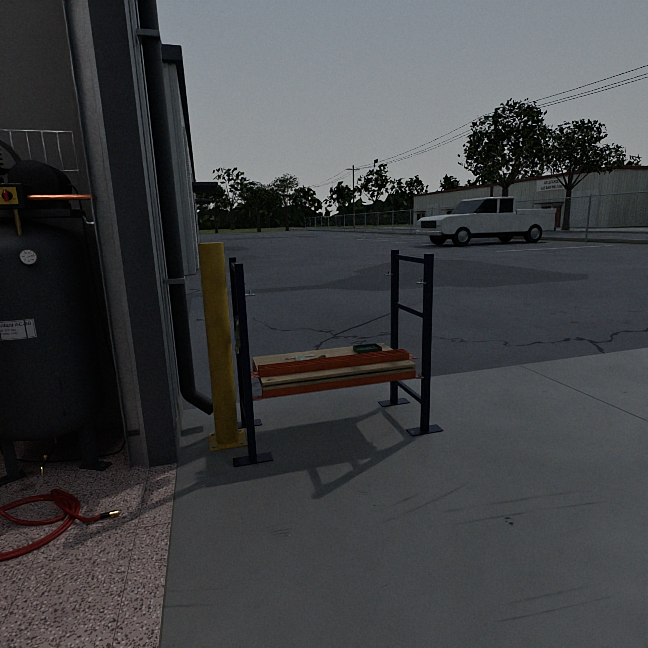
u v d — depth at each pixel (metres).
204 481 1.875
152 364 1.904
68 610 1.258
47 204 1.752
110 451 2.149
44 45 1.970
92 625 1.208
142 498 1.769
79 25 1.619
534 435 2.192
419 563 1.395
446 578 1.334
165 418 1.969
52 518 1.661
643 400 2.569
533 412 2.451
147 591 1.316
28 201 1.654
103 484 1.873
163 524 1.611
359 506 1.682
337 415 2.481
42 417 1.794
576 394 2.681
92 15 1.589
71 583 1.354
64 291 1.794
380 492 1.766
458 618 1.199
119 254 1.776
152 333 1.877
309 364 2.080
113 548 1.497
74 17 1.610
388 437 2.212
